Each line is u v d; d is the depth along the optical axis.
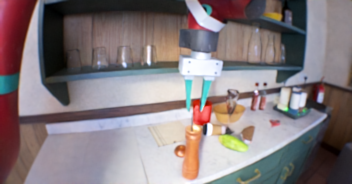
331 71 1.762
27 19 0.155
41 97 0.627
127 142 0.695
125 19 0.721
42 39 0.389
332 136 1.755
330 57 1.749
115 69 0.580
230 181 0.628
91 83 0.743
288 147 0.815
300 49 1.072
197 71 0.407
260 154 0.640
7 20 0.115
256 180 0.754
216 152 0.666
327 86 1.847
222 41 0.991
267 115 1.043
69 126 0.699
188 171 0.495
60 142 0.601
